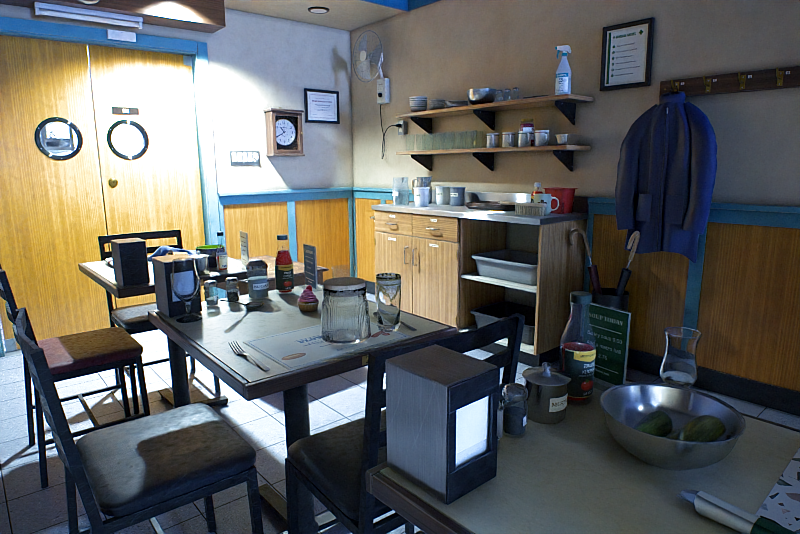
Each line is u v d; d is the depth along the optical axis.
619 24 2.857
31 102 3.306
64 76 3.402
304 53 4.456
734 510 0.621
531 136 3.309
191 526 1.747
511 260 3.589
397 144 4.435
